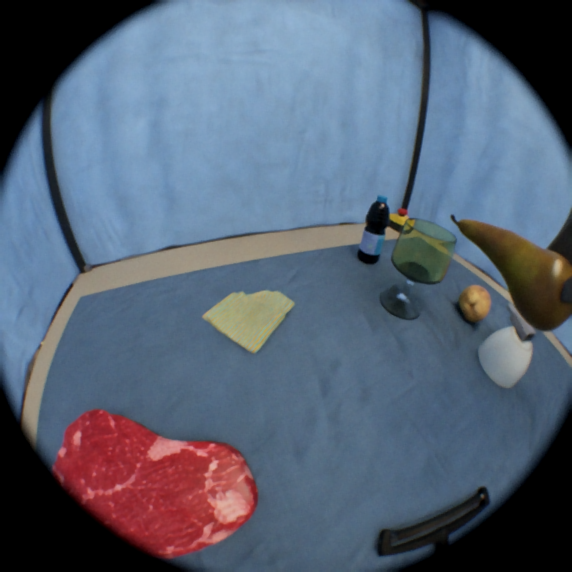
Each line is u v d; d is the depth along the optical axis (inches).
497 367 7.98
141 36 6.17
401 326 12.47
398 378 9.38
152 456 5.08
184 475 4.79
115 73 7.49
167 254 19.07
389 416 7.73
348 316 13.20
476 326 12.16
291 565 2.45
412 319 13.00
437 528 2.68
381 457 6.19
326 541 3.38
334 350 10.99
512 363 7.15
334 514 4.37
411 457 5.94
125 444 5.07
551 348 8.68
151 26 5.81
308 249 20.71
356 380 9.44
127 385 7.91
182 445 5.80
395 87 17.51
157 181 16.20
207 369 9.55
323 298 14.60
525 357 6.63
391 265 18.96
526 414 5.45
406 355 10.57
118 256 17.84
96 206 13.95
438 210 24.34
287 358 10.49
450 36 8.60
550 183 8.18
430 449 6.04
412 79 16.84
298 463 6.21
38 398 4.80
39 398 4.85
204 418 7.45
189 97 12.47
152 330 11.16
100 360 8.62
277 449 6.68
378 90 17.08
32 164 6.31
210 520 3.56
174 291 14.39
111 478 3.58
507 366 7.38
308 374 9.74
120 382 7.93
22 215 6.49
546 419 4.21
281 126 17.15
